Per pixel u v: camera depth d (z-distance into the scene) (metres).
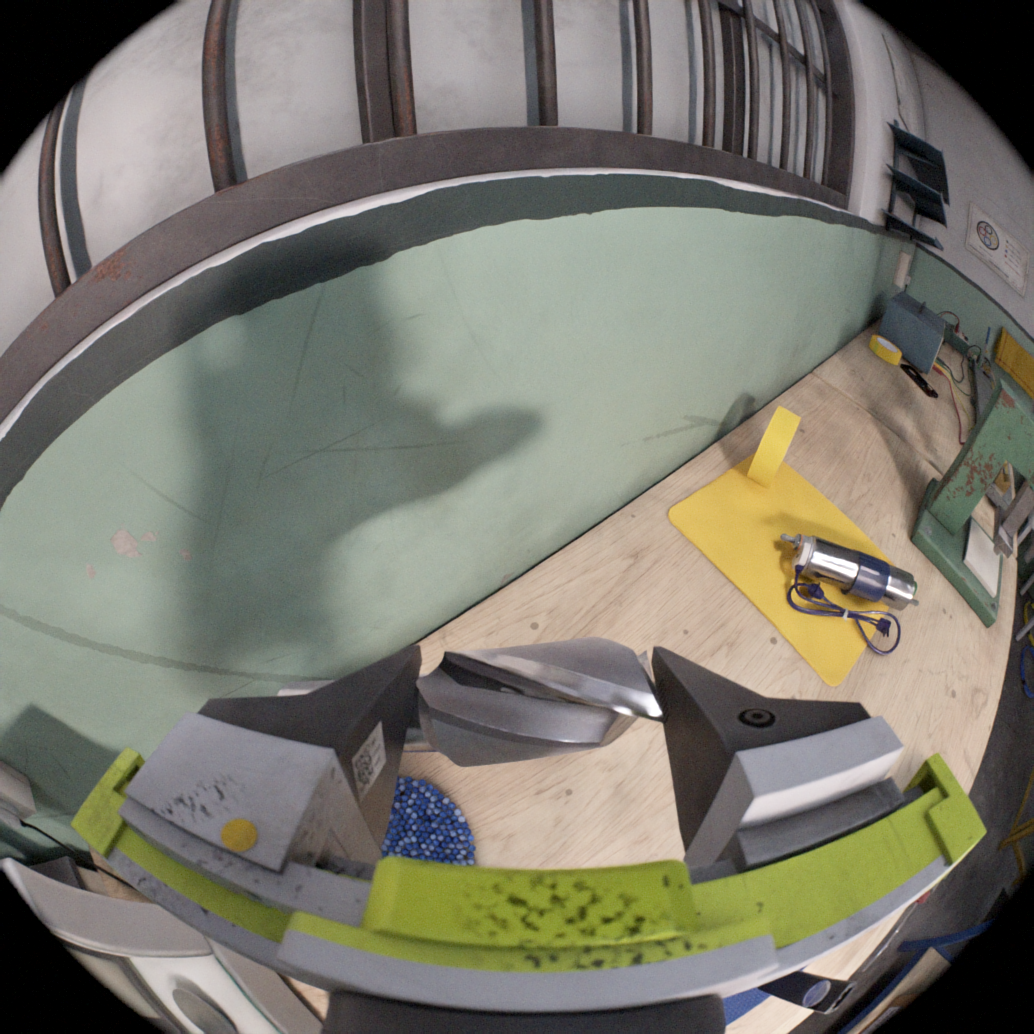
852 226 0.516
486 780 0.351
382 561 0.341
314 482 0.255
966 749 0.264
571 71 0.213
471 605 0.474
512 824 0.323
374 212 0.171
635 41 0.178
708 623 0.441
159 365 0.148
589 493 0.482
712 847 0.062
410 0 0.106
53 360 0.111
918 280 1.268
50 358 0.108
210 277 0.141
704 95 0.248
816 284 0.549
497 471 0.362
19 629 0.127
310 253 0.167
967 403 0.784
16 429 0.093
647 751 0.360
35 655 0.143
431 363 0.257
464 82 0.190
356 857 0.065
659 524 0.529
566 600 0.469
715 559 0.488
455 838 0.306
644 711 0.095
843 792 0.053
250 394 0.193
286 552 0.272
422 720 0.112
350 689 0.092
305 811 0.051
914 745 0.301
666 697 0.107
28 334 0.087
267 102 0.130
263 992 0.134
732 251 0.361
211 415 0.184
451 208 0.194
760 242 0.379
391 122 0.182
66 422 0.120
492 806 0.335
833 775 0.051
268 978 0.161
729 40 0.201
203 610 0.248
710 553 0.494
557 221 0.237
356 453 0.264
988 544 0.417
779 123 0.353
